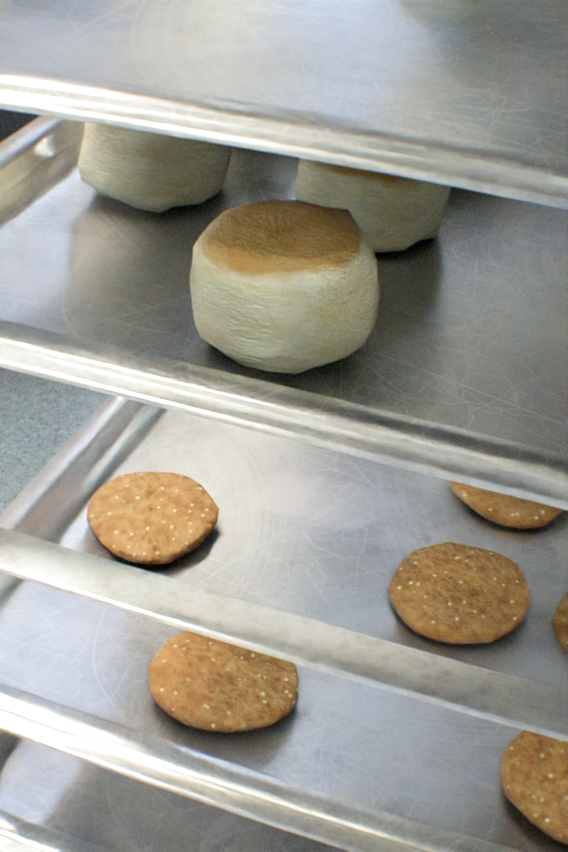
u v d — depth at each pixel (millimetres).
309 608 646
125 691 599
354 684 605
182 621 478
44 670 608
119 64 460
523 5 529
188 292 516
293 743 575
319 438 410
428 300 514
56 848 613
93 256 539
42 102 385
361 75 453
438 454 404
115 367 436
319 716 589
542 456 399
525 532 695
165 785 534
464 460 402
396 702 596
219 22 499
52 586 494
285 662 604
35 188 586
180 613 481
